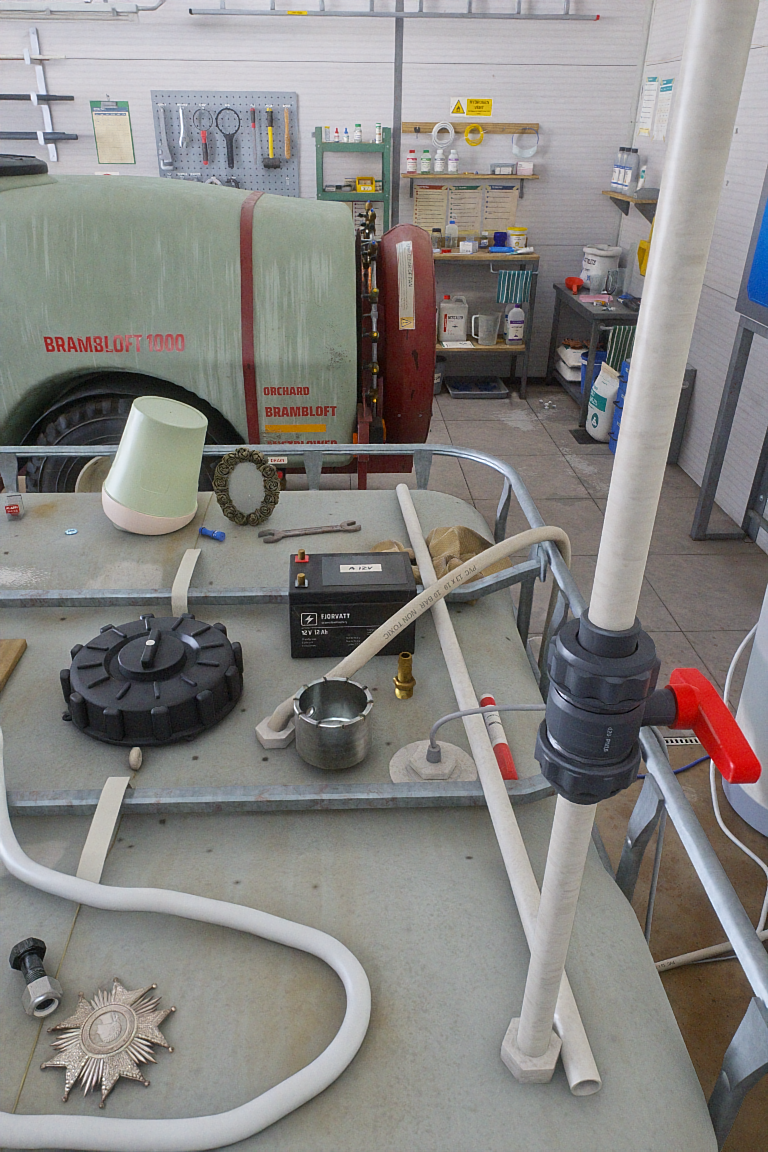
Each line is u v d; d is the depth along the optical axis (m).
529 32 4.745
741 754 0.354
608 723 0.368
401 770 0.819
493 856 0.705
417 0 4.646
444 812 0.772
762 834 2.144
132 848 0.726
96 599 1.058
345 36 4.718
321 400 2.868
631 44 4.795
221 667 0.880
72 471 2.947
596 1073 0.512
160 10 4.621
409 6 4.659
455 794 0.753
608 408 4.591
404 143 5.005
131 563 1.143
